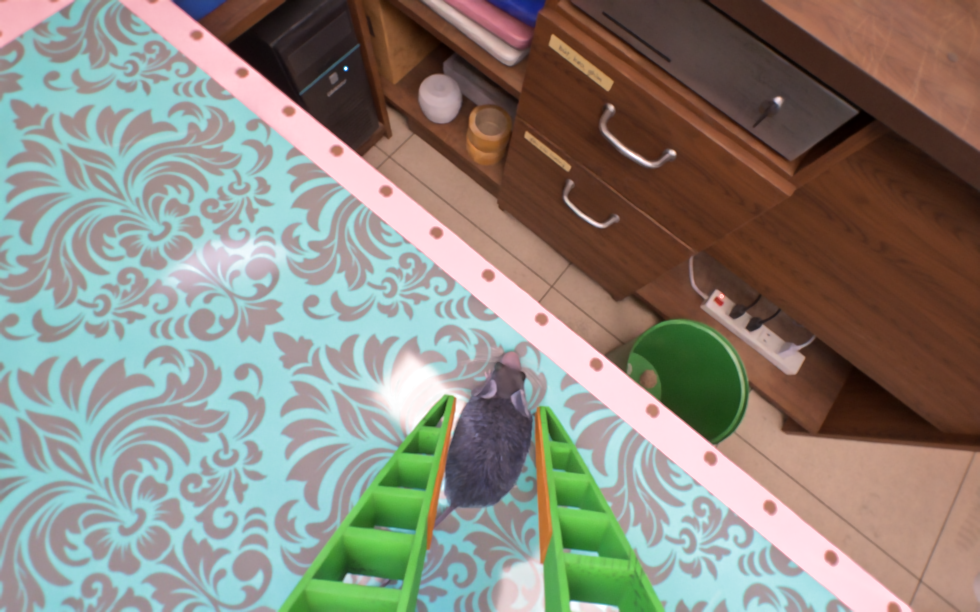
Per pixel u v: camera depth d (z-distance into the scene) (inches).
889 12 15.24
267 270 7.78
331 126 35.82
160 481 6.81
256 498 6.88
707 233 25.54
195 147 8.22
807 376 38.13
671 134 21.69
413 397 7.48
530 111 27.52
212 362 7.31
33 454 6.73
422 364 7.64
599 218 31.84
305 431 7.19
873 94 14.78
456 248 8.30
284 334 7.53
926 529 40.59
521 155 32.15
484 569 6.94
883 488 41.15
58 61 8.38
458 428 6.69
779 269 26.26
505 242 43.58
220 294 7.60
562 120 26.20
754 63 17.43
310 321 7.63
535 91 25.78
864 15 15.09
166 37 8.81
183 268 7.64
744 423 41.40
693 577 7.21
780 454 41.00
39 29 8.51
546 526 4.87
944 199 17.39
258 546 6.72
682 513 7.44
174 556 6.58
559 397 7.72
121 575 6.46
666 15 18.24
